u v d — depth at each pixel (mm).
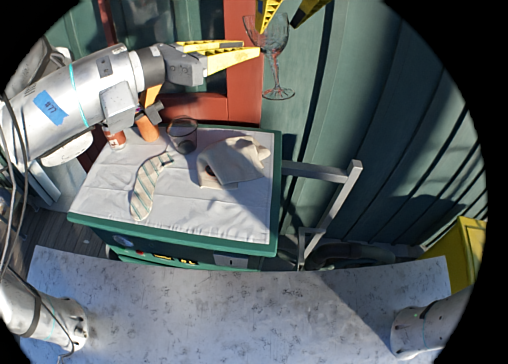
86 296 483
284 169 825
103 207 616
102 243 1692
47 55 167
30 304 275
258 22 258
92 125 250
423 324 306
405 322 380
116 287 502
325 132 897
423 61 461
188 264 815
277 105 837
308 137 921
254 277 519
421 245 1568
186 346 431
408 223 1325
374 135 817
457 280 771
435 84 510
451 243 913
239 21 507
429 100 584
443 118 613
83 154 1130
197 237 563
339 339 422
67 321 380
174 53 244
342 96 731
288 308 475
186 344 434
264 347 428
